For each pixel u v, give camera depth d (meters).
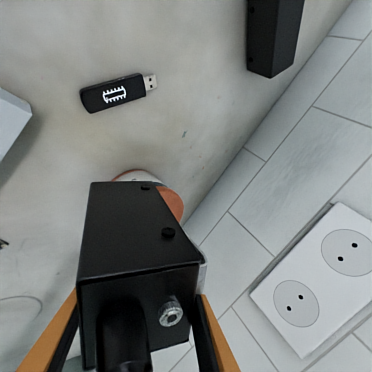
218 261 0.348
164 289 0.069
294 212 0.293
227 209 0.359
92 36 0.172
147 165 0.278
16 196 0.212
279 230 0.300
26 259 0.261
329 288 0.243
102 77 0.193
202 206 0.394
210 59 0.240
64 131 0.202
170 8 0.190
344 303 0.232
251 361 0.284
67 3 0.154
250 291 0.305
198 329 0.073
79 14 0.161
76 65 0.178
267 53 0.231
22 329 0.331
